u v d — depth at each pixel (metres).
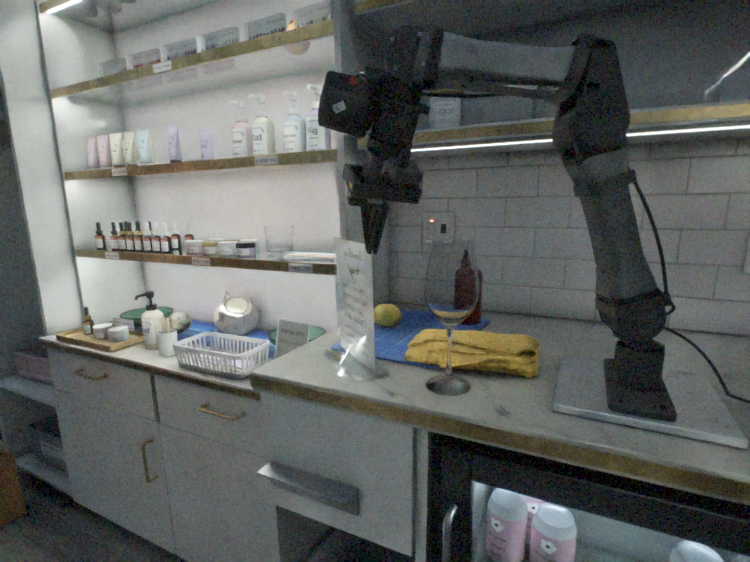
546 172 0.973
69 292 1.476
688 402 0.550
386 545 0.650
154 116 1.508
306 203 1.287
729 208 0.837
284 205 1.326
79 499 1.515
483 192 1.046
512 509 0.663
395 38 0.497
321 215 1.271
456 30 0.962
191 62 1.073
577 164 0.522
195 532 1.221
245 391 0.990
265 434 0.724
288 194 1.311
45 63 1.340
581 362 0.697
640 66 0.868
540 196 0.989
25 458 1.797
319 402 0.650
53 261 1.422
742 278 0.849
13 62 1.275
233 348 1.176
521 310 1.060
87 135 1.471
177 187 1.525
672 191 0.873
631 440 0.484
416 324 0.967
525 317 1.032
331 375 0.684
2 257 1.700
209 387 1.046
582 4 0.840
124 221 1.553
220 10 1.293
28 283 1.790
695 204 0.860
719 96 0.821
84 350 1.279
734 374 0.669
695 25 0.816
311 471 0.692
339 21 0.870
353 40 0.923
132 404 1.239
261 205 1.367
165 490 1.249
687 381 0.617
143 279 1.711
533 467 0.539
